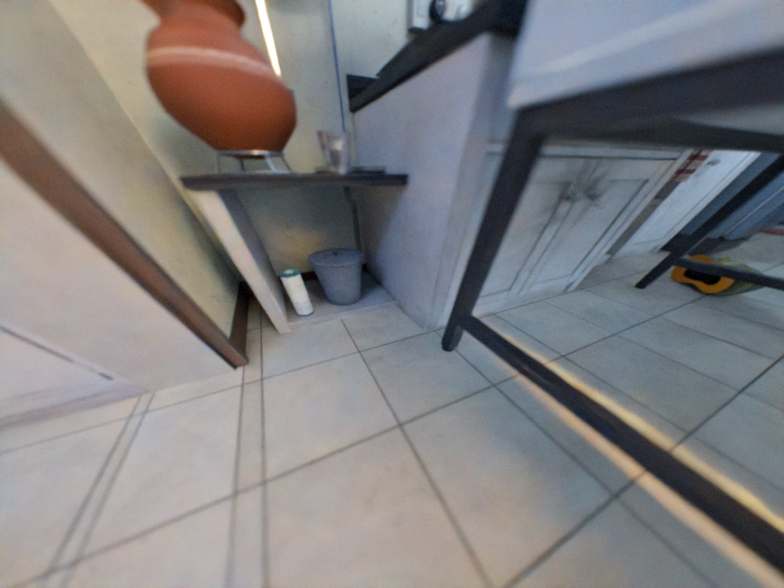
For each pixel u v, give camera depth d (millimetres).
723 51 163
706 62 175
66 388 502
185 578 328
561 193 593
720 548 353
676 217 1334
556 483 427
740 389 608
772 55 153
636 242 1368
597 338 792
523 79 278
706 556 346
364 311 920
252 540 362
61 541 362
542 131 286
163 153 637
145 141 607
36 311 376
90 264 360
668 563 340
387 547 355
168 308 465
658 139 400
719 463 455
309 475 439
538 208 599
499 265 719
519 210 577
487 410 556
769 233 2051
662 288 1122
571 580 326
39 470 447
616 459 462
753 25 151
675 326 851
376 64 675
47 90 343
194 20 353
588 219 729
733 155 1079
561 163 511
